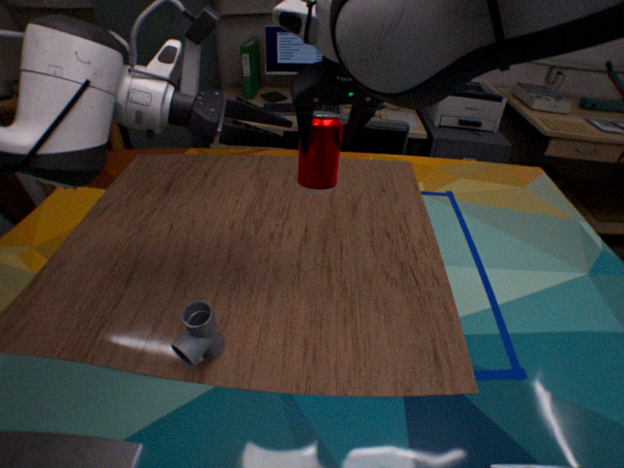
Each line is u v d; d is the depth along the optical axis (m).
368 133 1.311
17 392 0.512
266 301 0.707
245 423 0.505
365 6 0.158
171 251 0.813
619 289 0.725
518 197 1.040
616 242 2.065
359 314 0.686
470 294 0.727
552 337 0.626
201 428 0.492
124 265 0.768
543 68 1.856
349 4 0.165
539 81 1.912
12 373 0.537
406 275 0.771
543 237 0.883
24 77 0.270
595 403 0.517
